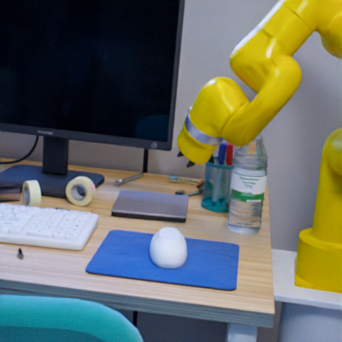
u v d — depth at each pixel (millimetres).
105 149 1560
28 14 1323
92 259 1010
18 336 546
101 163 1570
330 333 1146
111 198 1333
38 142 1577
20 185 1332
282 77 1045
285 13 1049
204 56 1479
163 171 1555
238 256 1068
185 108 1512
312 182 1515
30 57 1336
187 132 1127
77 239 1060
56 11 1311
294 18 1045
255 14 1444
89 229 1103
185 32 1472
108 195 1351
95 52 1309
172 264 996
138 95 1306
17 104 1358
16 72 1347
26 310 546
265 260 1071
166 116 1301
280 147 1506
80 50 1314
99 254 1032
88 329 546
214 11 1453
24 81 1347
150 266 1001
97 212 1241
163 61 1285
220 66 1480
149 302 908
